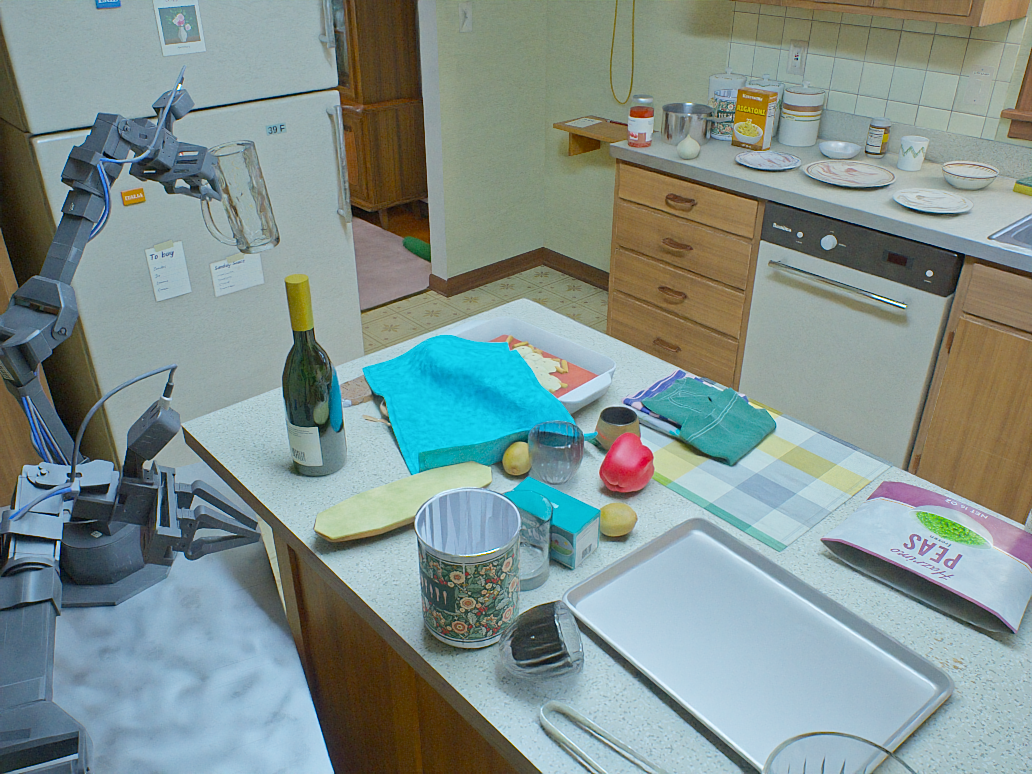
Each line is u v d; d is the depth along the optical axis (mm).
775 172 2776
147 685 1214
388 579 1163
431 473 1316
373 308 4053
